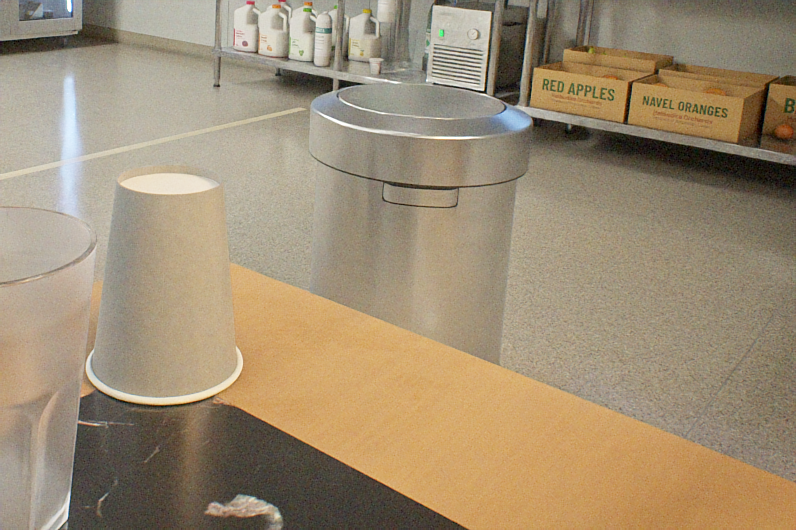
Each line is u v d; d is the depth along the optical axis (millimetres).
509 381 515
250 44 4897
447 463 436
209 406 472
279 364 520
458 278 1556
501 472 431
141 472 416
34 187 3112
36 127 3937
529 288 2447
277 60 4685
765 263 2729
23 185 3129
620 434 469
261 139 3900
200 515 389
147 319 470
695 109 3377
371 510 398
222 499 400
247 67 5671
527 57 3756
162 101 4576
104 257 2522
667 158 3900
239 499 401
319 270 1674
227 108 4481
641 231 2952
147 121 4135
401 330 570
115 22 6467
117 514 388
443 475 426
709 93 3454
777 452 1754
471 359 538
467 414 479
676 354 2120
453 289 1557
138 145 3706
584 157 3850
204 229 474
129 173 507
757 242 2908
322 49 4530
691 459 452
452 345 1581
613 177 3566
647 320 2291
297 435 452
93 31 6641
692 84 3643
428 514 397
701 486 431
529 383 514
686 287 2515
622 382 1977
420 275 1545
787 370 2078
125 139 3800
